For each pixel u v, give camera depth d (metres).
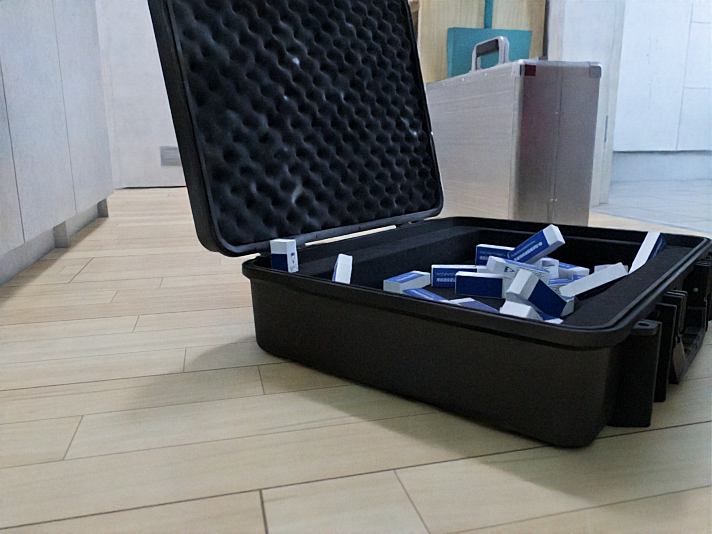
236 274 0.926
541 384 0.387
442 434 0.420
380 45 0.840
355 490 0.354
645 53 2.611
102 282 0.879
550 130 1.028
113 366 0.551
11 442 0.413
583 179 1.067
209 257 1.063
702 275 0.564
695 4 2.622
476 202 1.181
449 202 1.308
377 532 0.316
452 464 0.381
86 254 1.098
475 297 0.643
